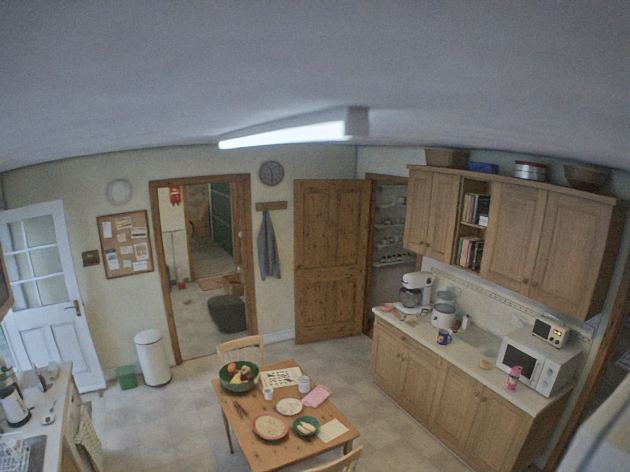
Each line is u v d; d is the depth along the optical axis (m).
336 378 3.793
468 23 0.246
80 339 3.063
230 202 7.353
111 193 2.876
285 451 1.876
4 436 1.469
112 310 3.290
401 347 3.074
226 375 2.424
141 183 2.997
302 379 2.404
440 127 1.239
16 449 1.324
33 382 1.966
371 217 4.117
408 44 0.332
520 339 2.223
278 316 4.349
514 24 0.224
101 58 0.303
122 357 3.517
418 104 0.757
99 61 0.312
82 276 3.010
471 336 2.818
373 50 0.367
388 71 0.468
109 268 3.119
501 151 2.353
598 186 1.690
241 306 4.536
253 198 3.630
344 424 2.096
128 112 0.747
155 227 3.214
